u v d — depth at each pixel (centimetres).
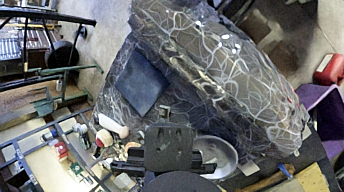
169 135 11.3
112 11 133.6
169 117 35.4
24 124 104.4
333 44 58.1
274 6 73.5
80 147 148.1
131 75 36.0
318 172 20.4
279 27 78.0
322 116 76.9
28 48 112.6
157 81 32.7
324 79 61.5
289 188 25.3
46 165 100.7
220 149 30.7
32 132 82.9
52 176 98.4
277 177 25.7
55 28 201.2
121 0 124.5
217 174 31.4
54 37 159.4
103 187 101.6
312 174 21.4
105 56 158.2
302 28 68.8
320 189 20.6
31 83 120.1
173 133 11.3
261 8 79.0
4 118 78.5
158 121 36.2
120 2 125.8
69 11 167.5
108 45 150.9
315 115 70.6
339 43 54.5
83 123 140.8
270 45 86.3
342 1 39.3
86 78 189.2
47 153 109.9
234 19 91.6
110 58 155.5
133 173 17.0
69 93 186.7
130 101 38.6
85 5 148.3
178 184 7.5
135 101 38.0
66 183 105.2
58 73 161.3
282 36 79.3
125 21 131.2
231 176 34.1
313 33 65.2
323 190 20.1
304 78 80.2
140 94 36.7
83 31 157.5
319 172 20.3
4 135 76.7
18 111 97.1
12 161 69.6
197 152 18.7
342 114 47.0
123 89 38.5
